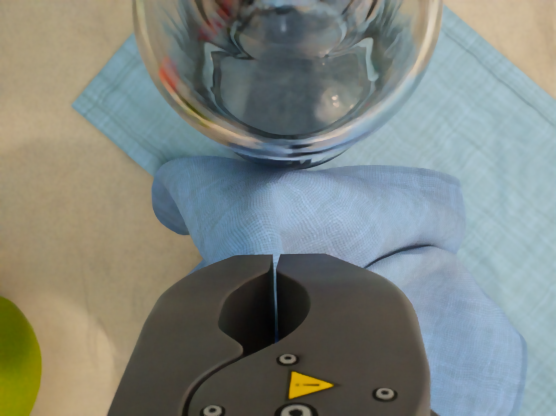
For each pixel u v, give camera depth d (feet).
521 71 1.364
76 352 1.385
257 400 0.531
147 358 0.585
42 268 1.382
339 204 1.056
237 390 0.543
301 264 0.781
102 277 1.381
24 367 1.238
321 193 1.040
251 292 0.733
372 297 0.667
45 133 1.376
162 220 1.366
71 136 1.376
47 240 1.380
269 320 0.776
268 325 0.775
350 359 0.575
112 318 1.383
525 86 1.365
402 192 1.199
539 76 1.368
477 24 1.367
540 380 1.377
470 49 1.363
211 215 1.046
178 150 1.370
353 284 0.700
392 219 1.126
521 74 1.364
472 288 1.313
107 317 1.383
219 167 1.170
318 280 0.714
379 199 1.117
